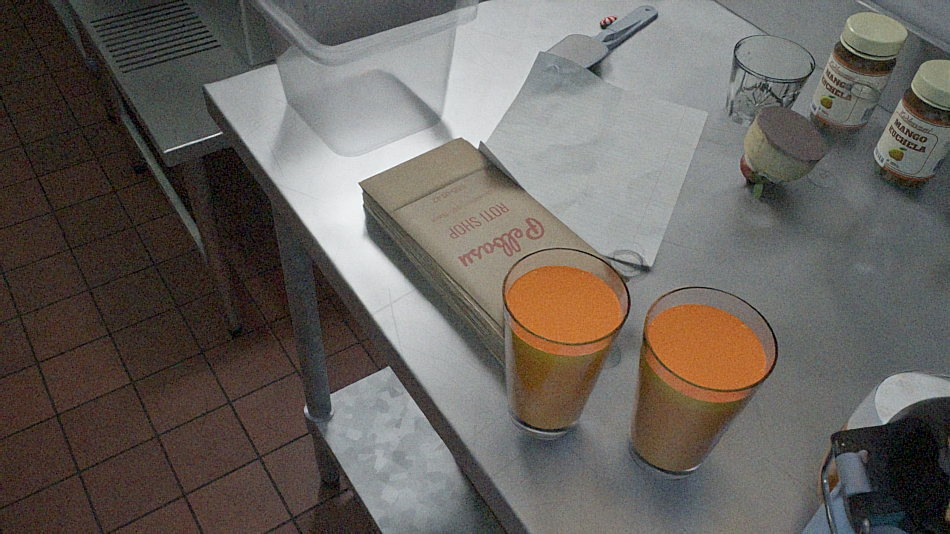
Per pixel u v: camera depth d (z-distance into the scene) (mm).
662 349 562
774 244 827
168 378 1751
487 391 689
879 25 884
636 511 622
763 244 826
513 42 1055
